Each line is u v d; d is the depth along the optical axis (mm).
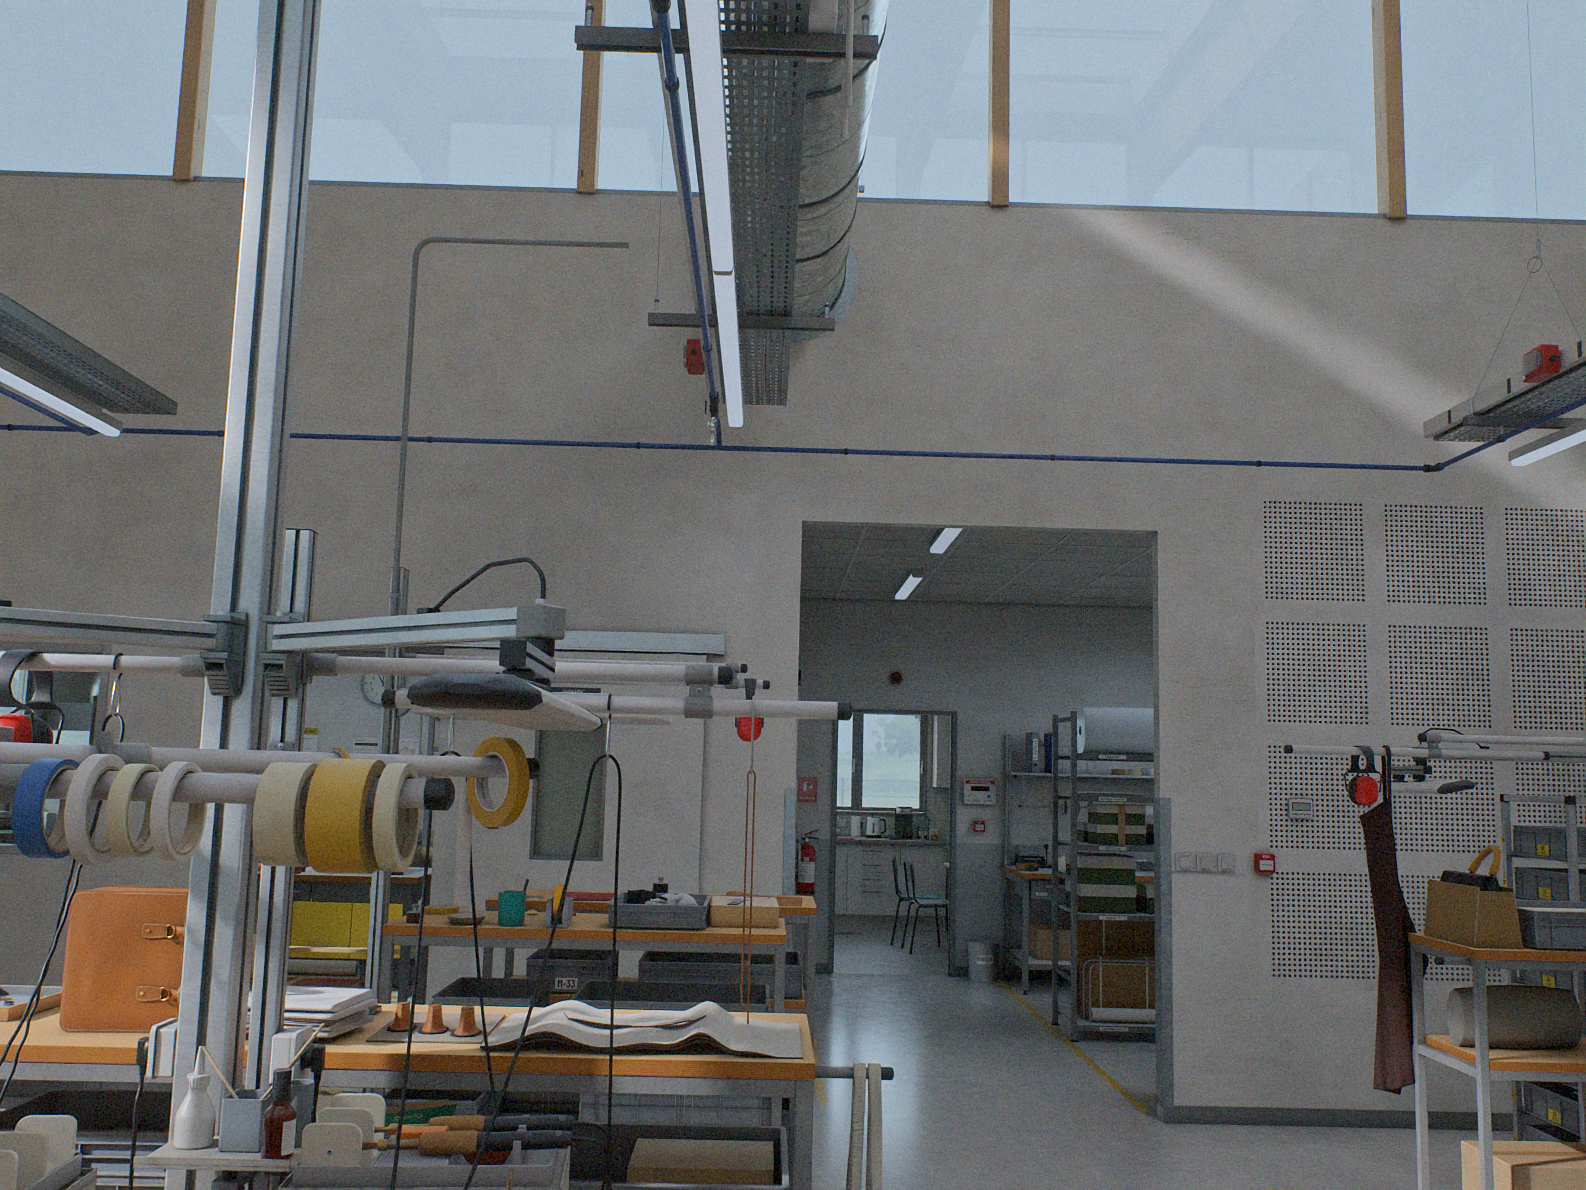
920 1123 6207
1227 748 6554
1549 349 5348
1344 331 6827
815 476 6690
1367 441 6758
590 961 4920
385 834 1236
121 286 6754
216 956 2110
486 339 6750
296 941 10280
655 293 6794
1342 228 6896
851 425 6725
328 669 2163
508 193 6848
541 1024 2387
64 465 6636
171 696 6504
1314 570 6671
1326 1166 5677
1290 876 6482
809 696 11050
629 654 6507
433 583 6593
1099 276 6843
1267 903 6465
